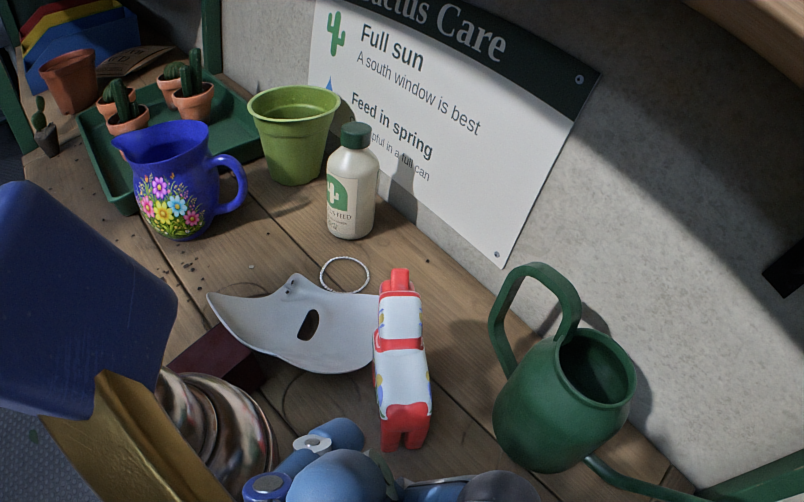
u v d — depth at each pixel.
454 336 0.408
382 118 0.350
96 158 0.236
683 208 0.272
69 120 0.240
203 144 0.229
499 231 0.385
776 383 0.324
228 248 0.323
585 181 0.301
